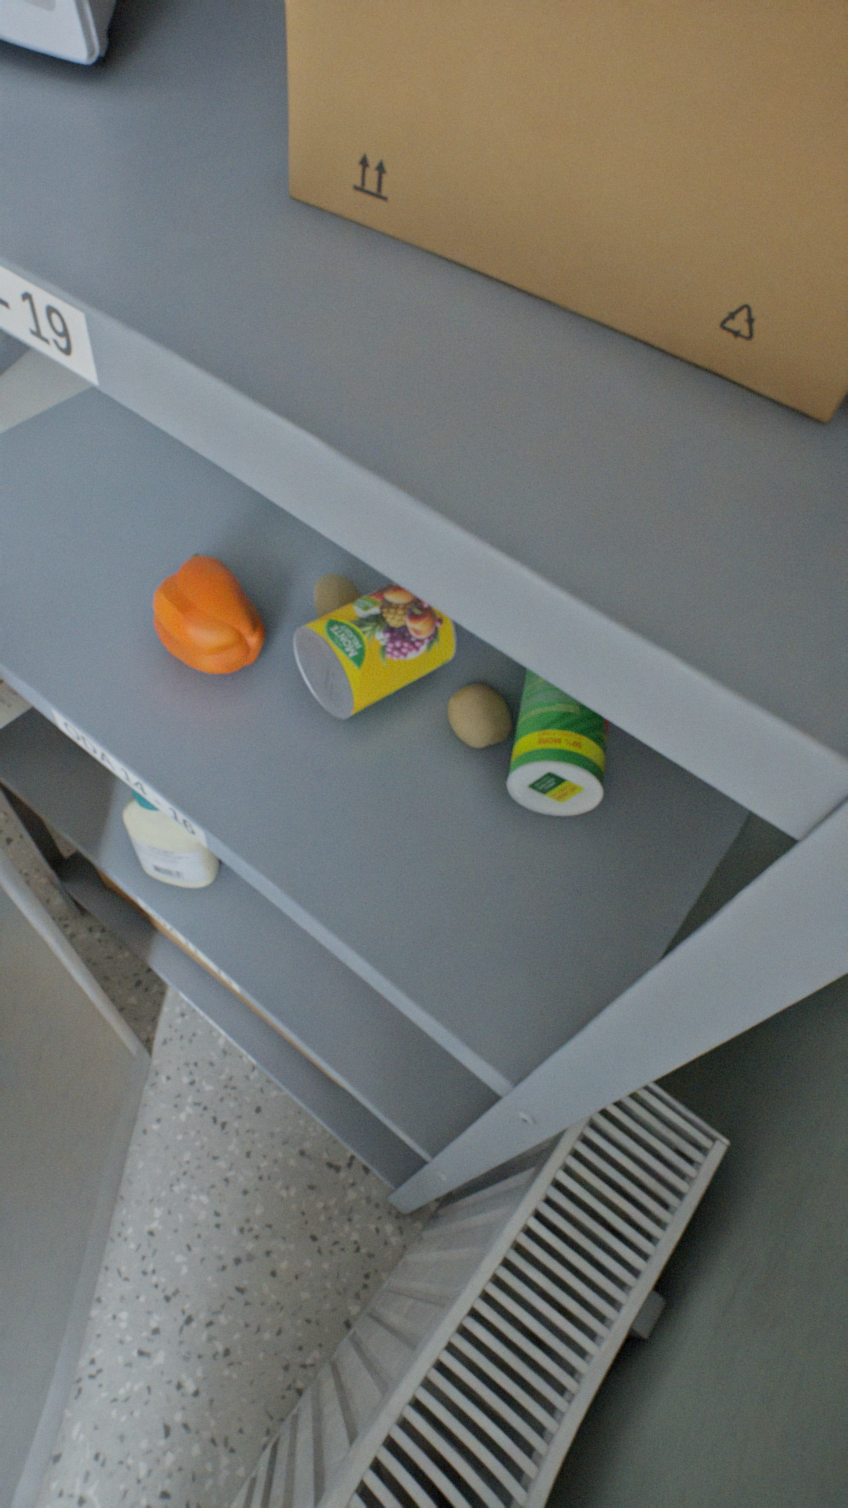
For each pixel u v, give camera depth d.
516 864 0.560
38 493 0.714
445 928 0.528
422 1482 0.576
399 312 0.263
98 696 0.601
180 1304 1.095
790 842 0.844
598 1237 0.542
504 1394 0.593
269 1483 0.737
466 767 0.600
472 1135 0.604
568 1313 0.594
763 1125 0.625
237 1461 1.009
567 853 0.569
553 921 0.539
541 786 0.560
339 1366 0.864
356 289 0.268
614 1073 0.361
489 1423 0.474
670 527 0.217
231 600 0.573
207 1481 0.997
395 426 0.229
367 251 0.284
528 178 0.250
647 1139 0.575
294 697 0.620
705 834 0.590
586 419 0.240
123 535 0.696
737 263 0.234
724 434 0.244
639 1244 0.537
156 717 0.596
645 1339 0.548
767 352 0.247
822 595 0.208
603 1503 0.465
